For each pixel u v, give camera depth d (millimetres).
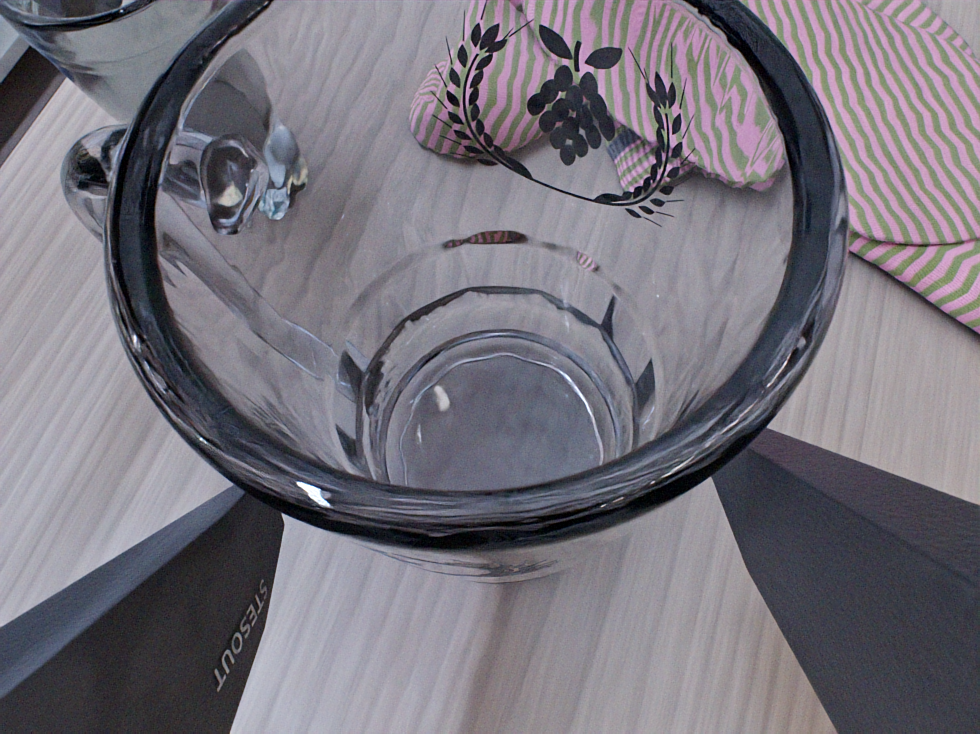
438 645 168
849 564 64
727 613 168
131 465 188
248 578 86
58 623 62
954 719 54
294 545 178
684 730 159
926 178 204
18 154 231
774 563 79
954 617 52
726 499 92
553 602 171
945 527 57
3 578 178
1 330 205
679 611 169
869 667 64
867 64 222
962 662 52
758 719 159
